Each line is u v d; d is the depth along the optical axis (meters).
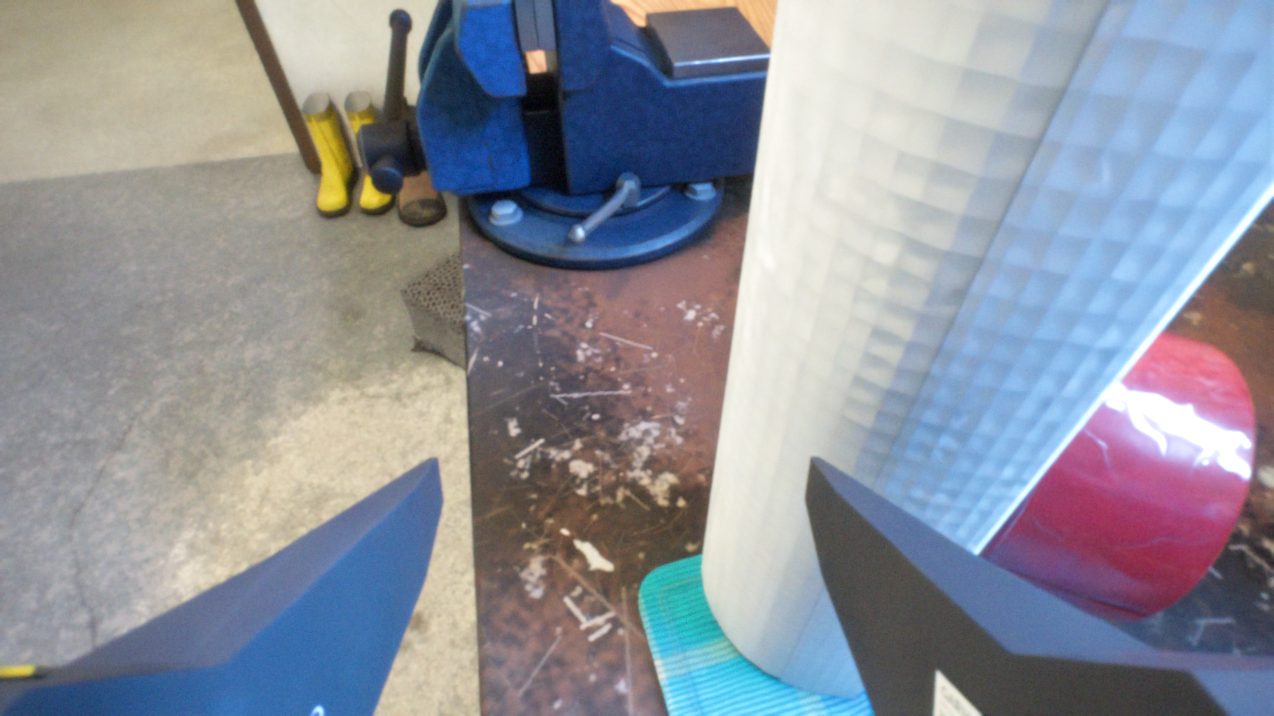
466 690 0.934
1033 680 0.067
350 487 1.155
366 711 0.097
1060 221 0.082
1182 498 0.182
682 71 0.348
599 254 0.371
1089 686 0.060
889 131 0.086
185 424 1.245
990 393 0.105
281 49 1.588
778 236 0.115
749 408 0.151
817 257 0.107
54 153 1.887
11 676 0.056
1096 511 0.187
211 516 1.116
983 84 0.075
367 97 1.675
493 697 0.227
